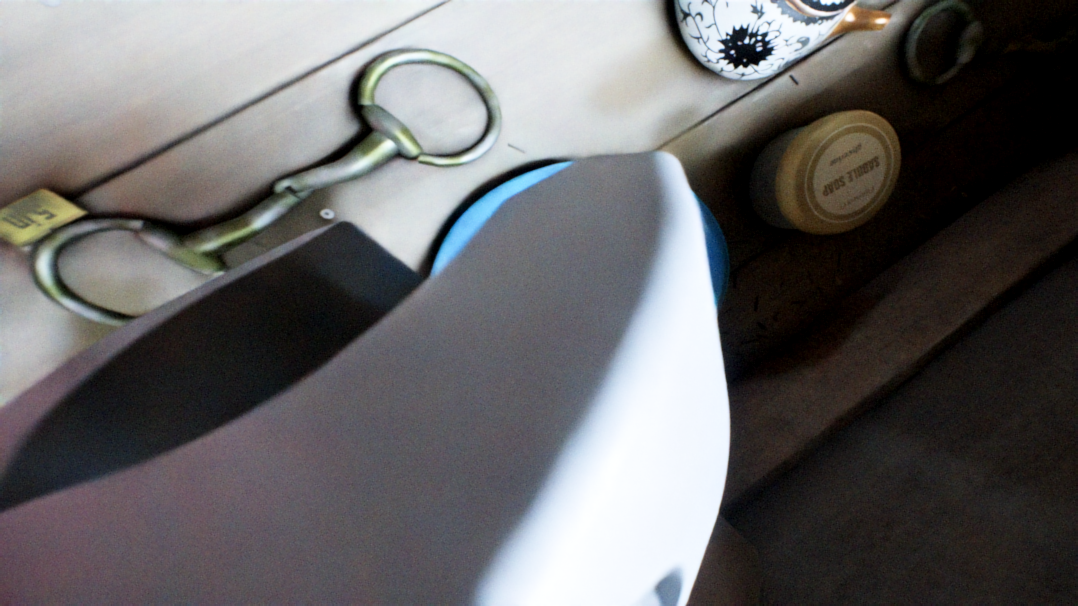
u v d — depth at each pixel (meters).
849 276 0.365
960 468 0.233
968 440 0.243
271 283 0.069
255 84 0.177
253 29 0.170
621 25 0.221
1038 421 0.233
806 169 0.251
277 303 0.070
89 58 0.157
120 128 0.167
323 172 0.185
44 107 0.157
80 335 0.186
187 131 0.175
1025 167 0.401
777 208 0.278
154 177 0.176
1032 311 0.291
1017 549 0.194
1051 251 0.305
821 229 0.275
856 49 0.281
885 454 0.259
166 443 0.050
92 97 0.161
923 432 0.259
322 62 0.183
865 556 0.220
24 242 0.165
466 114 0.210
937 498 0.226
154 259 0.186
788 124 0.283
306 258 0.075
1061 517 0.195
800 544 0.241
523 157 0.228
